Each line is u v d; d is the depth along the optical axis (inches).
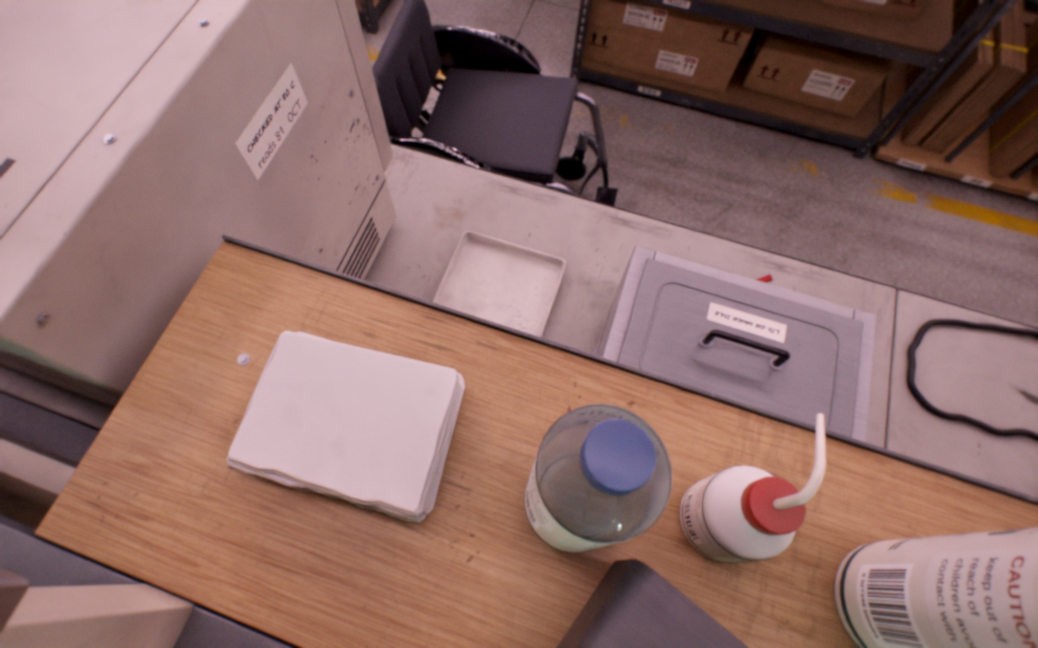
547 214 43.53
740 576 16.76
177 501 17.62
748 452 18.24
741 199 86.89
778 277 41.31
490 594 16.56
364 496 16.05
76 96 19.18
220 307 20.32
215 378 19.24
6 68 19.70
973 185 87.98
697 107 92.20
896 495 17.69
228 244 21.39
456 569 16.83
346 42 28.49
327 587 16.64
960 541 12.97
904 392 37.78
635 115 93.71
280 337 18.00
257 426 16.91
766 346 27.44
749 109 89.26
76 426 36.64
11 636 10.37
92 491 17.74
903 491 17.74
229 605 16.44
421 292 40.80
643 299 30.08
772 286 30.71
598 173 88.89
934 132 85.11
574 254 42.09
